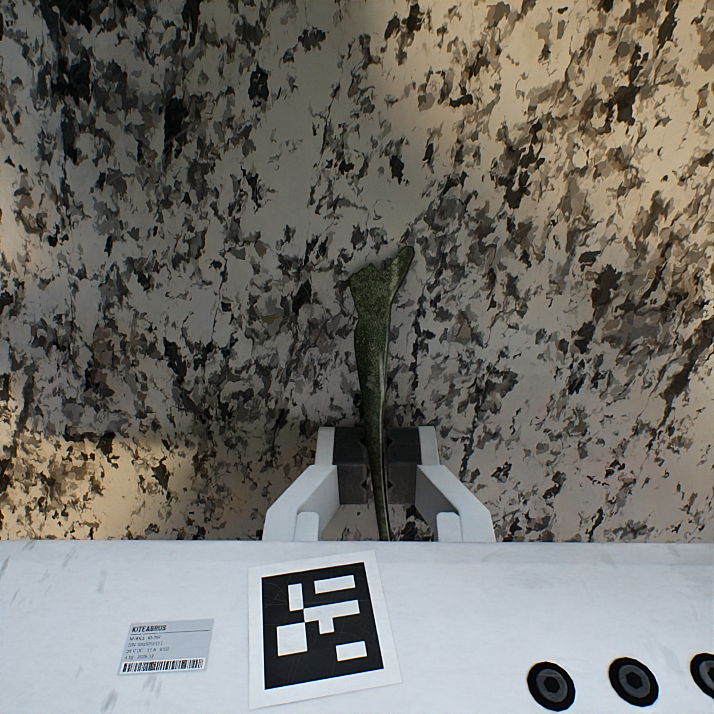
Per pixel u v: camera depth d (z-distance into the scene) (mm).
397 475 161
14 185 159
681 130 143
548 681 103
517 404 174
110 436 188
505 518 190
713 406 170
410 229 156
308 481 153
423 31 138
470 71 141
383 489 171
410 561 123
